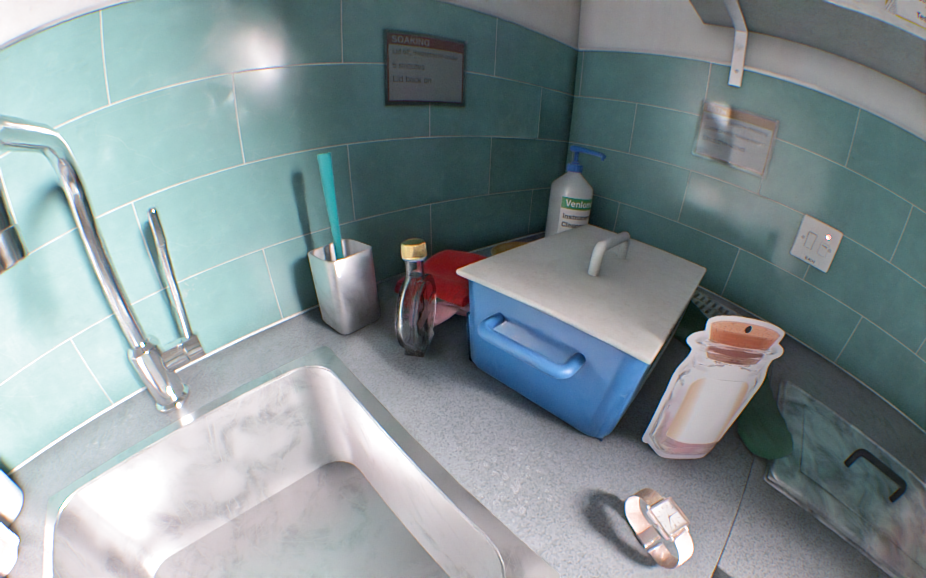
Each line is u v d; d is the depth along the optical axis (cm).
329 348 42.5
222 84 24.5
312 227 43.8
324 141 37.8
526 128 60.3
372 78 36.3
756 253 51.5
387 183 48.2
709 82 41.2
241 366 39.4
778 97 33.2
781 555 21.0
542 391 34.0
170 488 31.5
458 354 42.4
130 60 15.1
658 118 53.1
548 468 30.0
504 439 32.5
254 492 41.6
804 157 35.4
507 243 68.1
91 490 23.1
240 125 29.0
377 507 44.6
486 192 63.2
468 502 27.1
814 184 36.3
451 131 50.1
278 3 21.9
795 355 46.5
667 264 39.2
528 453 31.3
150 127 21.5
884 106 18.5
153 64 17.4
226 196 32.8
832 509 22.9
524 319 30.6
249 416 36.9
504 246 67.9
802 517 23.5
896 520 19.1
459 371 39.9
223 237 35.2
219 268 36.8
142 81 17.7
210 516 37.3
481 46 42.8
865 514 21.1
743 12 24.4
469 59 43.2
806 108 30.3
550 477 29.2
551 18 46.9
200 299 36.7
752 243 51.3
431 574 37.8
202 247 33.8
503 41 44.4
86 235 18.3
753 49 31.4
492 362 37.4
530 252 37.9
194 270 34.4
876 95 18.6
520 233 77.2
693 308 48.1
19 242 6.9
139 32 13.8
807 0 13.1
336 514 43.4
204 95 23.8
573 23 50.5
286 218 40.3
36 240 16.6
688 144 51.6
